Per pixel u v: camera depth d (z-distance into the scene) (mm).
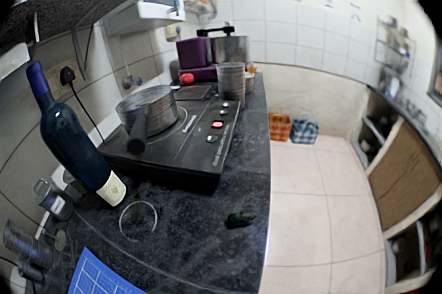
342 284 430
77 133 155
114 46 397
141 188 291
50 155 241
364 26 522
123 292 123
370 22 443
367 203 820
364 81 925
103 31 315
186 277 159
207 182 251
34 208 160
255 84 702
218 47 655
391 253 339
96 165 195
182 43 664
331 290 435
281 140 1573
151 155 276
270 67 1262
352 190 971
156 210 251
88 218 228
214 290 143
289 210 993
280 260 726
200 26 1101
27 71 53
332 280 492
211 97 608
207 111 384
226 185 282
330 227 801
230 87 427
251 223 219
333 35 783
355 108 1187
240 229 214
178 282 152
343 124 1388
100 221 226
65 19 114
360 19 497
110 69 420
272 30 983
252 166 310
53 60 180
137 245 197
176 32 733
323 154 1362
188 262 178
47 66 168
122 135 349
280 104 1515
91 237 195
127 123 289
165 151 280
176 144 293
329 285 472
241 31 1068
